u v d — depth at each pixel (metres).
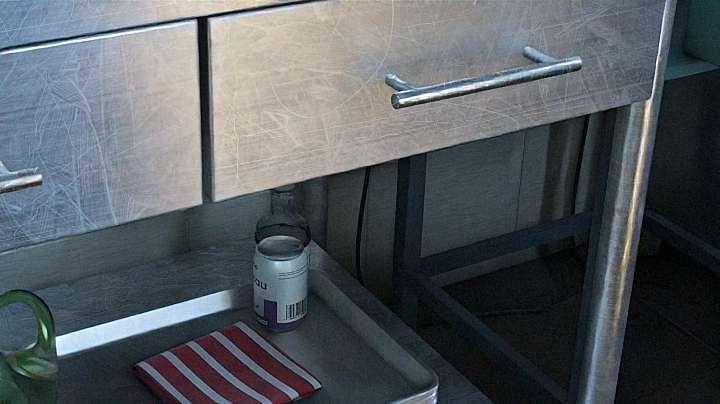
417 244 1.791
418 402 1.351
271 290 1.452
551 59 0.948
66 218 0.822
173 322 1.494
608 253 1.191
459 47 0.937
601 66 1.025
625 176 1.150
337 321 1.514
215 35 0.823
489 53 0.955
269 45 0.849
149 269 1.662
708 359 1.900
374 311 1.586
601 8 0.998
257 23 0.836
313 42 0.866
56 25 0.756
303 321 1.493
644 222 1.992
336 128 0.908
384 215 1.931
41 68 0.769
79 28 0.765
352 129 0.917
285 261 1.441
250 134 0.871
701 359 1.900
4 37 0.742
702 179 1.985
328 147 0.912
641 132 1.127
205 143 0.866
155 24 0.800
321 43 0.870
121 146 0.821
